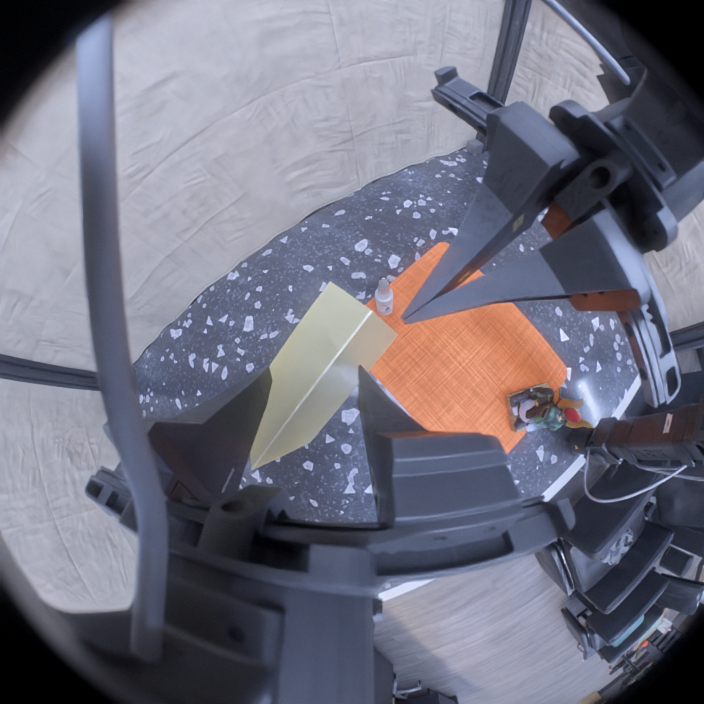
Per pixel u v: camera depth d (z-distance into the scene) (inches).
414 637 33.61
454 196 19.34
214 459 3.02
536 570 33.93
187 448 2.49
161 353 19.93
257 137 10.85
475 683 23.77
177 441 2.33
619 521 16.02
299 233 20.21
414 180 20.12
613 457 8.95
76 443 11.32
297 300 18.96
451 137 18.21
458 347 16.89
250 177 13.53
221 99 7.13
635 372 14.24
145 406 19.19
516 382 15.93
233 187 13.37
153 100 4.66
